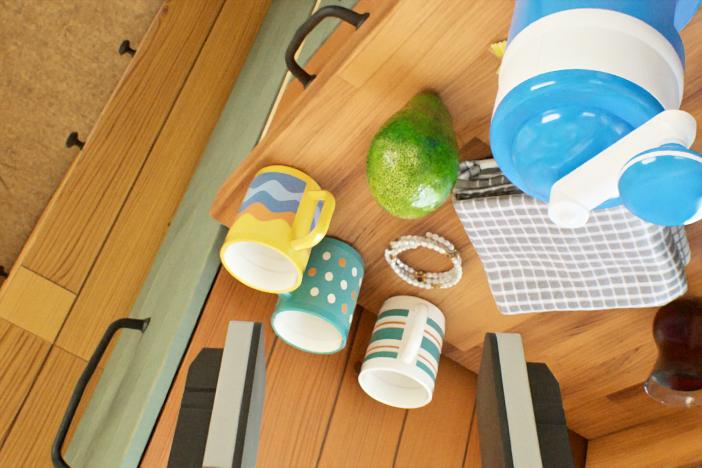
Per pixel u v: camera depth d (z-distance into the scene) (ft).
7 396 4.008
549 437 0.558
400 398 3.357
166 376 3.062
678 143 1.501
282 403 3.237
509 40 1.901
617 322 3.125
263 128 3.671
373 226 3.069
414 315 3.271
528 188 1.907
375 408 3.432
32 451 3.976
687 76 2.250
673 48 1.782
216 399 0.553
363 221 3.062
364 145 2.762
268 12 5.432
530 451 0.533
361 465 3.308
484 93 2.469
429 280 3.172
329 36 3.390
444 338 3.507
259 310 3.331
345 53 2.564
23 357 4.106
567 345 3.318
